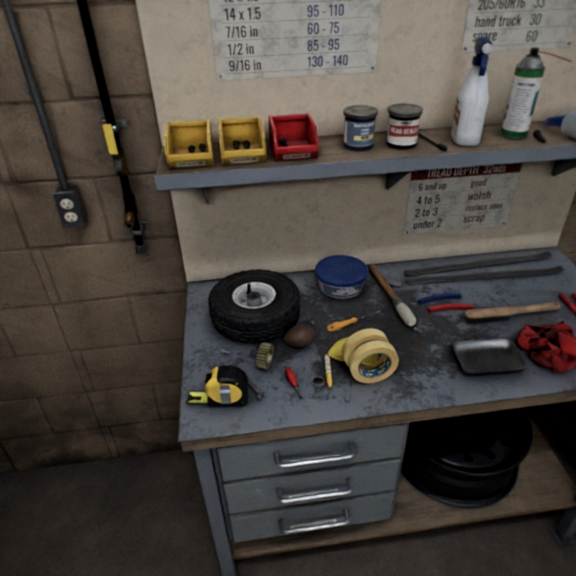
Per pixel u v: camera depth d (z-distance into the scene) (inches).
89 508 72.89
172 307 63.71
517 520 70.24
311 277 61.15
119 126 48.97
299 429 43.51
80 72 46.27
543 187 60.04
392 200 58.10
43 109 46.73
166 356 68.46
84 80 46.72
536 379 46.84
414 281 59.70
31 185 51.84
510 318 54.12
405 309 53.65
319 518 53.77
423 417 45.06
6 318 61.07
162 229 57.00
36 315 61.44
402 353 50.02
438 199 58.84
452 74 50.47
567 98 53.78
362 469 49.42
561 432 77.20
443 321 53.92
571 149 47.62
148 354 67.78
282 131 49.68
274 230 58.19
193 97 48.19
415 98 51.38
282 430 43.25
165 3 43.28
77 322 62.95
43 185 52.02
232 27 45.06
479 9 47.16
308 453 46.56
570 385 46.16
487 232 62.80
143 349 67.13
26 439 74.16
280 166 44.46
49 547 68.38
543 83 52.40
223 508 51.22
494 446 62.67
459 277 60.03
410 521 61.83
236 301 52.73
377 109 47.31
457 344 49.84
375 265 63.04
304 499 48.18
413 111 46.78
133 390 71.38
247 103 49.25
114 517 71.70
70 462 78.68
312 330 50.29
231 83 47.93
